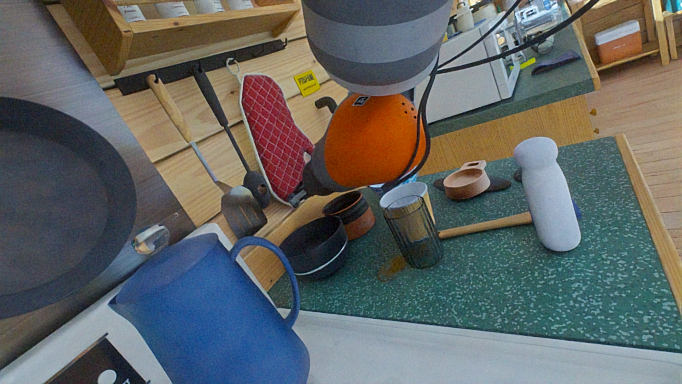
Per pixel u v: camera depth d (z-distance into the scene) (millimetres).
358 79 290
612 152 535
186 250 306
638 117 2369
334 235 548
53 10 472
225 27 618
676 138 1952
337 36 257
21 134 413
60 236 410
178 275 279
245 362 304
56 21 473
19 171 402
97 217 444
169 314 279
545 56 1401
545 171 357
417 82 333
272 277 659
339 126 410
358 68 275
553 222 375
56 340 361
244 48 728
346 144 395
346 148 397
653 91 2625
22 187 399
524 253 422
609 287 327
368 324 431
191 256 296
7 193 388
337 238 552
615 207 421
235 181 656
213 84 657
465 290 411
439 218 597
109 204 456
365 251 613
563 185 360
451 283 434
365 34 247
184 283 283
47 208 410
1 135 400
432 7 240
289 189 708
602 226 403
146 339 293
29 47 442
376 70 274
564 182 361
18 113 399
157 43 530
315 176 518
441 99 1155
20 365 338
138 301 275
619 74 3287
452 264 467
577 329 304
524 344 311
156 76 522
